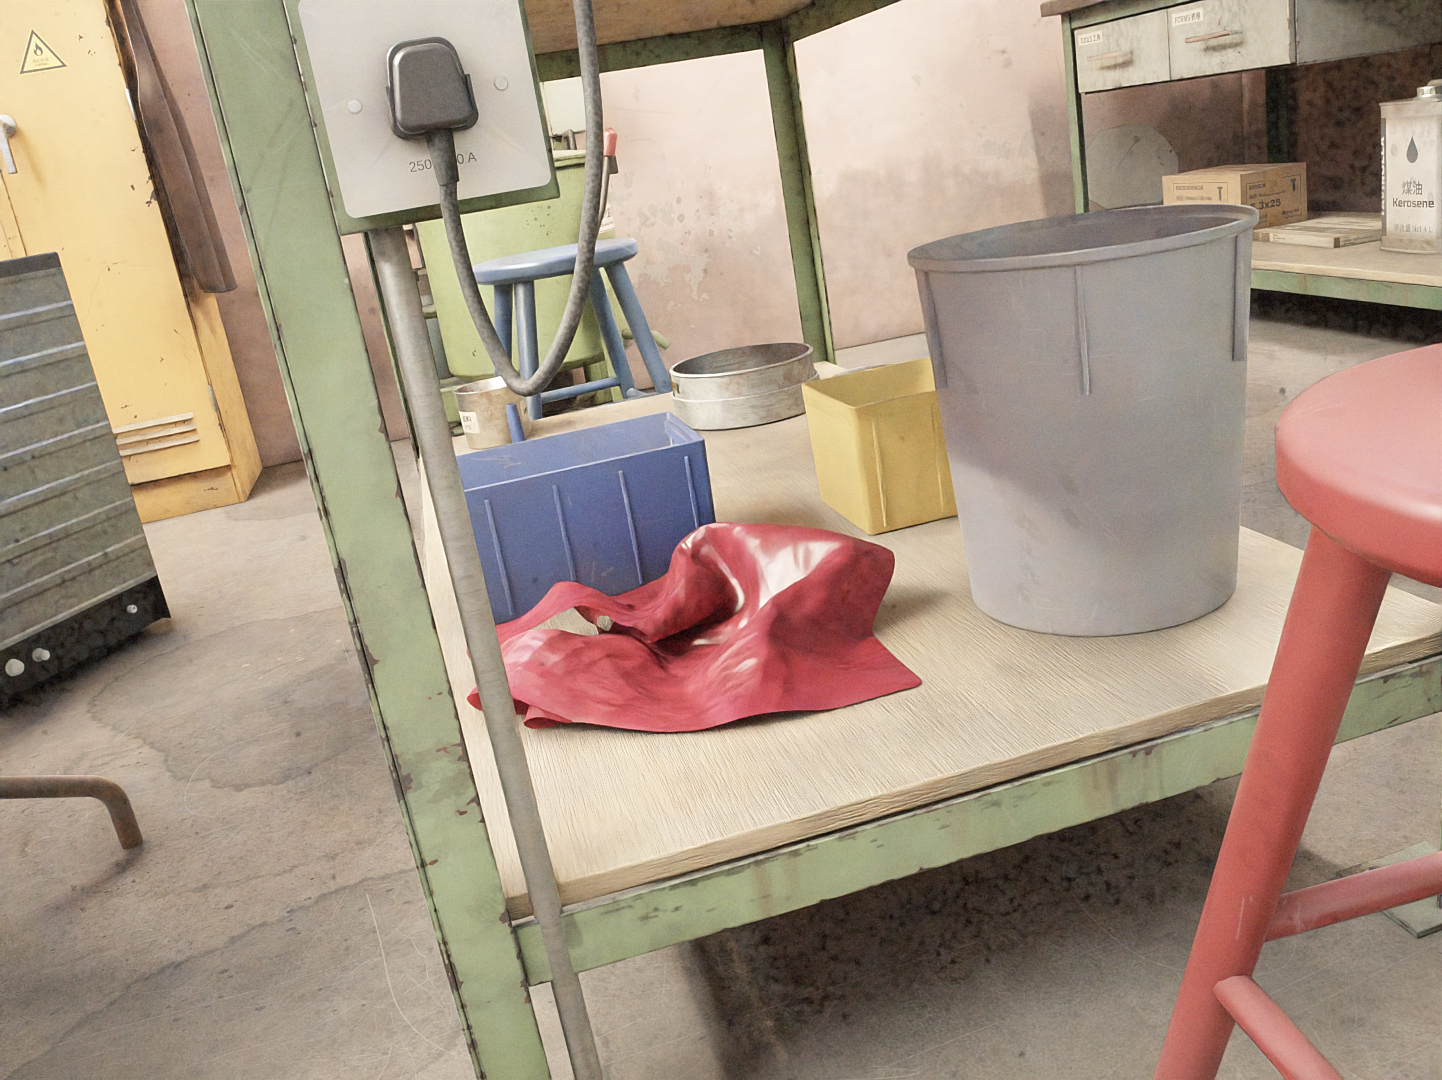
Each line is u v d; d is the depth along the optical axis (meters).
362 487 0.569
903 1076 0.776
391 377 3.038
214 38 0.503
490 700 0.616
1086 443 0.794
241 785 1.330
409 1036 0.888
